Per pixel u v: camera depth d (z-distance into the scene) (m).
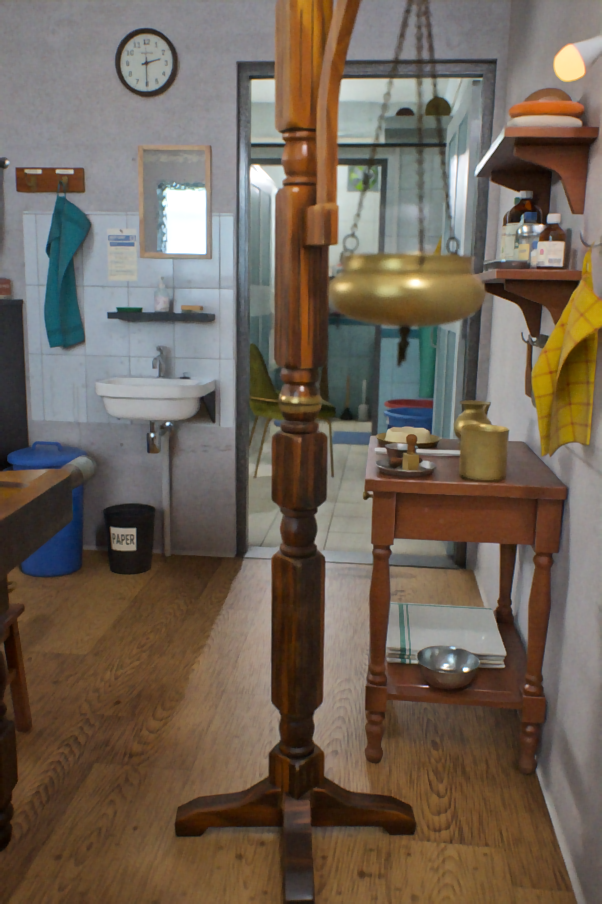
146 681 2.500
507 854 1.752
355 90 7.037
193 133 3.369
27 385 3.653
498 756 2.127
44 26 3.351
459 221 3.684
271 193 6.358
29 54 3.378
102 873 1.671
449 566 3.613
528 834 1.819
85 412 3.646
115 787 1.962
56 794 1.930
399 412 5.089
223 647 2.751
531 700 1.998
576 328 1.586
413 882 1.663
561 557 1.922
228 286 3.471
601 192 1.686
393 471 1.940
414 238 5.371
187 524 3.698
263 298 6.227
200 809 1.784
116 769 2.036
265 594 3.245
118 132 3.400
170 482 3.668
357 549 3.849
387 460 2.060
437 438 2.404
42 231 3.511
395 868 1.702
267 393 5.238
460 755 2.128
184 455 3.637
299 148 1.492
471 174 3.434
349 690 2.468
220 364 3.539
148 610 3.059
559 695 1.887
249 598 3.199
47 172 3.442
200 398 3.358
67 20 3.337
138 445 3.651
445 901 1.612
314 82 1.468
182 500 3.679
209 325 3.512
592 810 1.572
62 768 2.036
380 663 2.034
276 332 1.604
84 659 2.641
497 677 2.137
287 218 1.508
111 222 3.472
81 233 3.393
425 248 5.364
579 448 1.788
